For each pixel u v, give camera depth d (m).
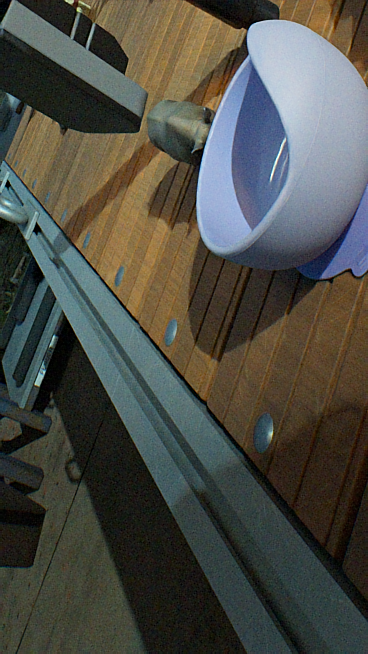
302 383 0.340
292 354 0.356
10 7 0.114
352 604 0.261
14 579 2.162
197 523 0.370
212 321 0.444
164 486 0.414
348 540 0.285
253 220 0.400
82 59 0.124
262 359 0.378
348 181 0.320
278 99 0.319
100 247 0.717
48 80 0.124
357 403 0.301
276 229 0.319
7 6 0.115
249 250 0.330
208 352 0.433
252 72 0.416
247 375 0.385
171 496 0.403
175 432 0.452
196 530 0.368
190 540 0.369
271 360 0.372
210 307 0.454
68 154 1.040
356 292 0.331
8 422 2.901
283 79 0.324
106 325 0.643
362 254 0.336
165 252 0.558
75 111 0.136
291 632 0.297
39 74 0.122
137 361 0.520
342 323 0.331
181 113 0.492
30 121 1.536
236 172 0.419
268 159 0.421
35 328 2.494
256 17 0.537
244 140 0.425
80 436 2.148
